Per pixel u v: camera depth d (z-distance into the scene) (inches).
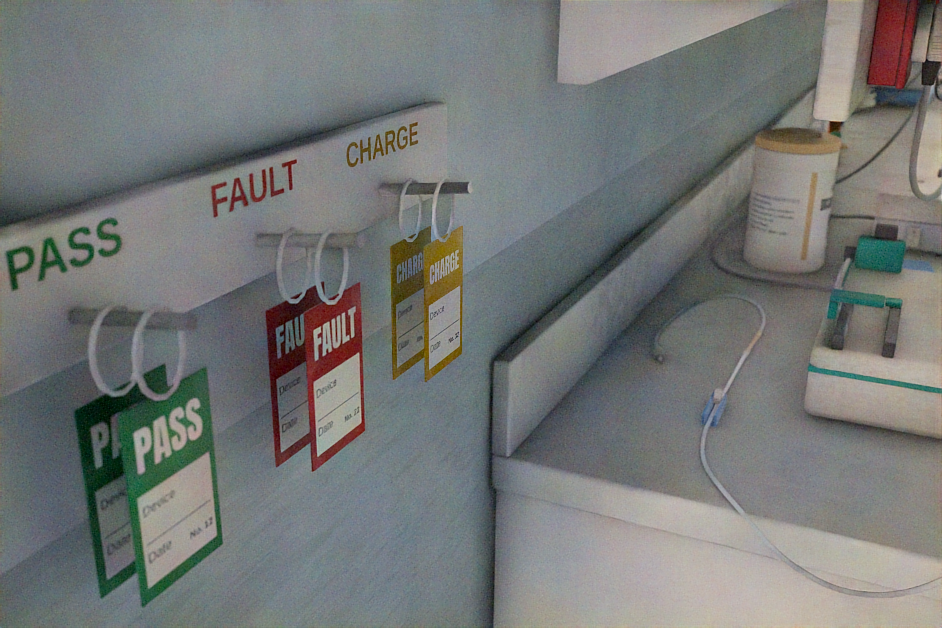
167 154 17.77
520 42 31.25
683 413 37.51
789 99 85.81
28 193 15.17
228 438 20.76
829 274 53.35
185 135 18.11
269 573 23.02
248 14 19.16
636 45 32.80
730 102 62.82
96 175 16.34
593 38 33.34
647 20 32.39
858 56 26.99
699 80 54.17
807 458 34.35
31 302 14.76
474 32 28.18
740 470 33.53
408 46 24.93
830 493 32.19
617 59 33.21
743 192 67.83
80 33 15.58
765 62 72.04
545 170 35.06
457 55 27.45
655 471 33.40
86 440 15.11
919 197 33.31
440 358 24.12
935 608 29.68
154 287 17.10
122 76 16.51
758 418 37.19
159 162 17.62
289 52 20.53
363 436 26.08
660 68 46.60
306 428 20.74
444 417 30.59
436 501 31.07
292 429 20.26
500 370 33.12
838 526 30.38
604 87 39.53
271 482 22.49
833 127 84.84
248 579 22.28
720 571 32.41
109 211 15.88
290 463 23.08
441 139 26.00
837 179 74.65
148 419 15.01
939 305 40.28
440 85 26.83
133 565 16.53
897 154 83.69
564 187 37.15
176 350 18.84
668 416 37.26
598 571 34.47
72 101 15.65
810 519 30.73
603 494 32.93
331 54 21.92
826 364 36.02
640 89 44.16
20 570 16.22
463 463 32.56
